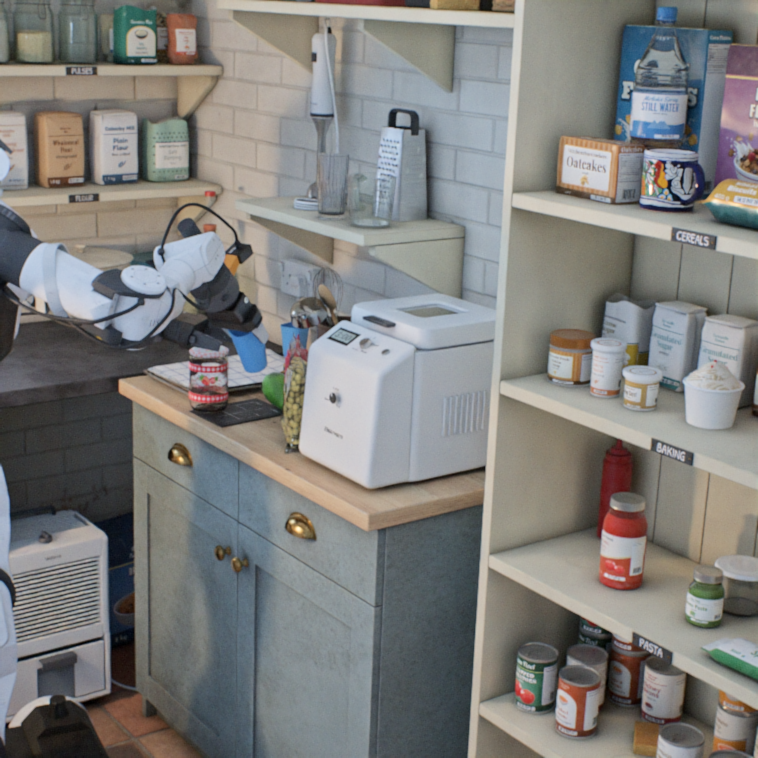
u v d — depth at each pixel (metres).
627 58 2.362
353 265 3.314
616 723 2.526
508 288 2.370
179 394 3.157
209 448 3.000
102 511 4.046
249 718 3.014
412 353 2.549
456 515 2.620
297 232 3.297
